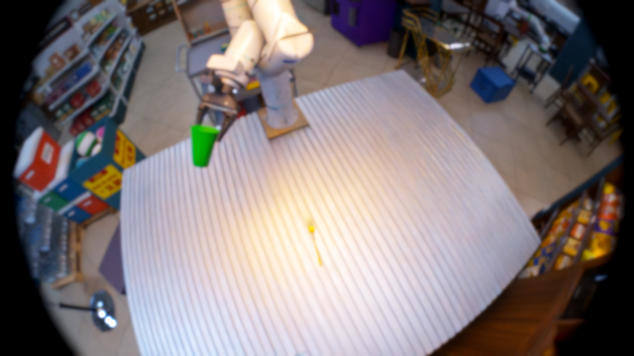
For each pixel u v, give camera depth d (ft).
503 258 2.246
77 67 5.229
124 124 7.641
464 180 2.898
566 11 9.430
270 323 2.035
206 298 2.154
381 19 8.646
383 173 2.986
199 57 4.712
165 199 2.813
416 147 3.208
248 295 2.195
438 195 2.810
